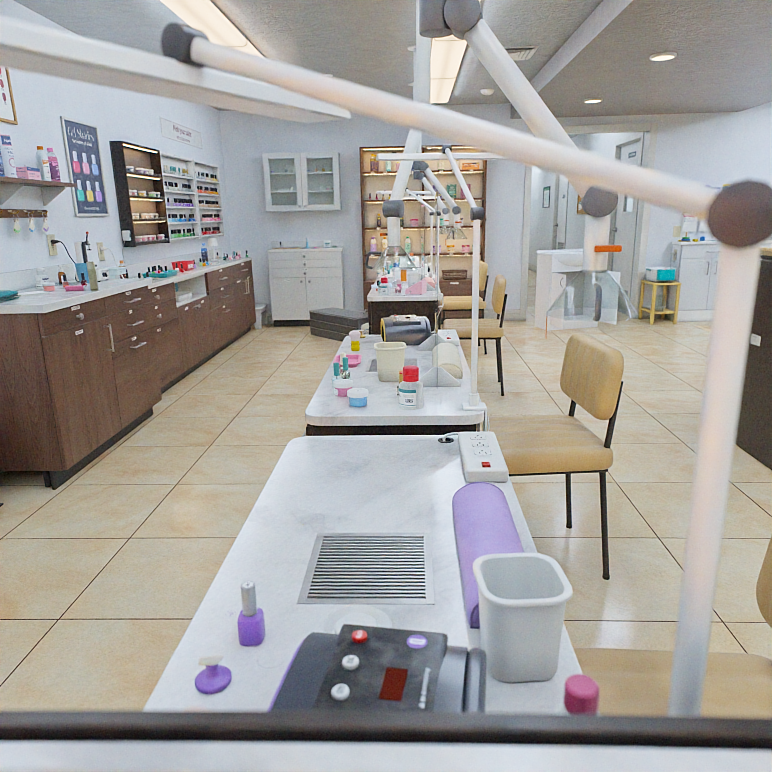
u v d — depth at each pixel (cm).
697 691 36.9
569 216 1066.7
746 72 491.6
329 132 714.0
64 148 395.3
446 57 463.5
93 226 429.5
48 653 192.7
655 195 31.7
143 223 505.8
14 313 285.6
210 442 369.2
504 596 76.1
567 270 679.8
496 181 721.8
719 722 28.0
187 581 228.7
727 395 32.2
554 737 27.9
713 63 457.5
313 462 133.9
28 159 358.4
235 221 743.4
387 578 91.0
